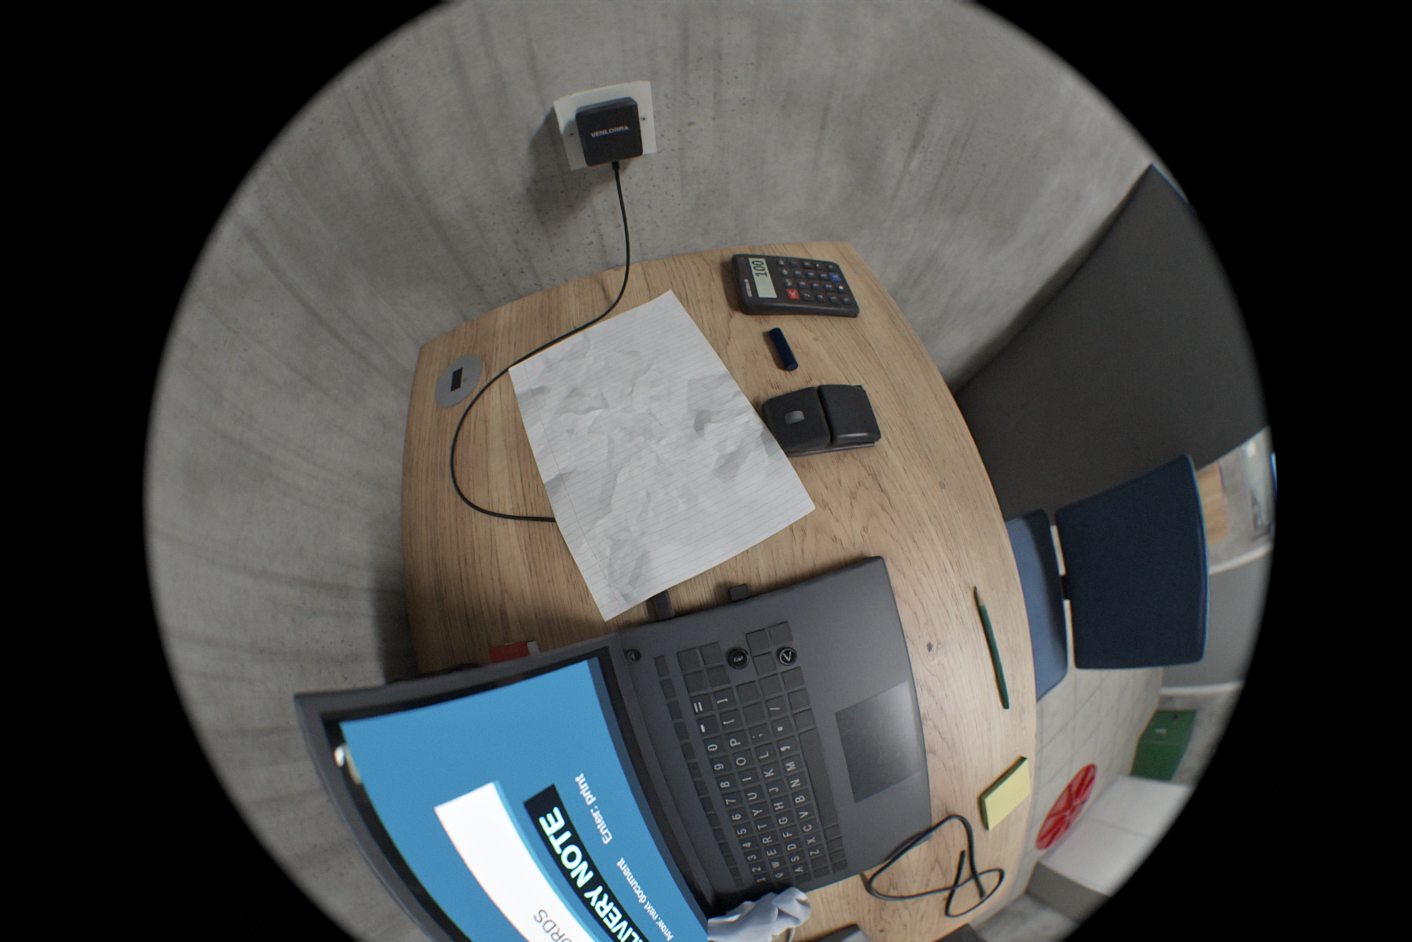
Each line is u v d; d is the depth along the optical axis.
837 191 0.333
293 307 0.121
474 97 0.106
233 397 0.068
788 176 0.307
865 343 0.355
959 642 0.270
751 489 0.308
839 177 0.309
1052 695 0.846
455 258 0.285
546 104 0.152
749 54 0.134
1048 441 0.762
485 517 0.301
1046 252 0.397
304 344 0.150
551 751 0.146
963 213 0.349
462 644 0.268
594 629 0.277
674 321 0.358
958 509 0.305
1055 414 0.705
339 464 0.214
